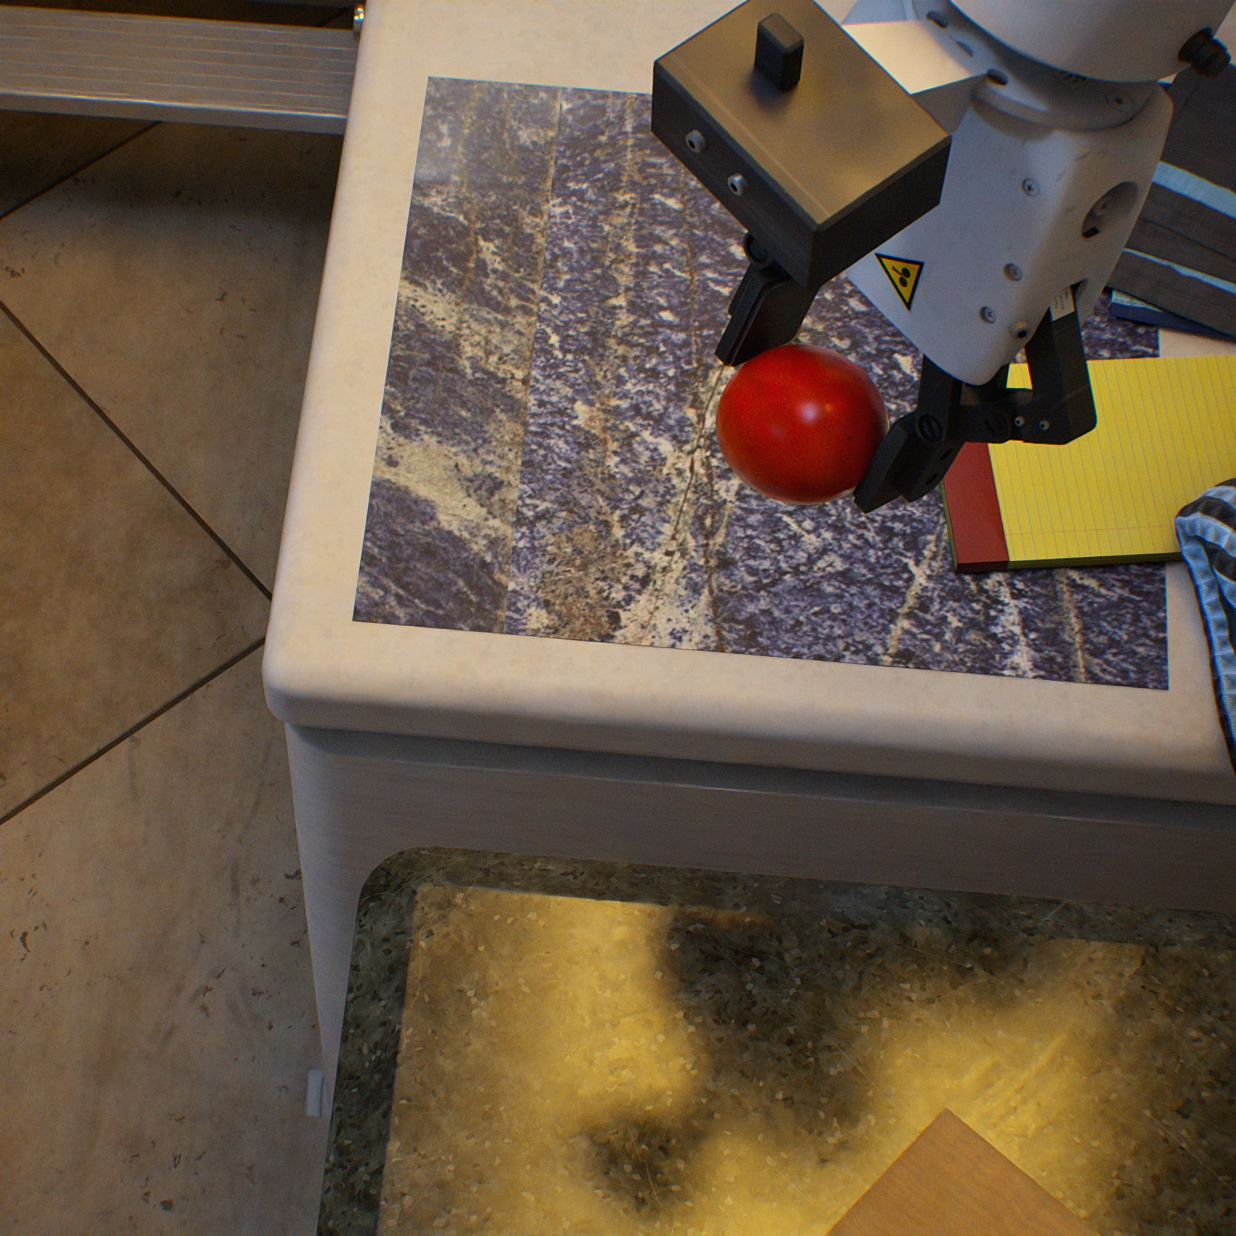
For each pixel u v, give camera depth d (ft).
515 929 3.501
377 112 4.377
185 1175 6.449
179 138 7.907
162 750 6.974
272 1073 6.575
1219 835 4.047
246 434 7.431
